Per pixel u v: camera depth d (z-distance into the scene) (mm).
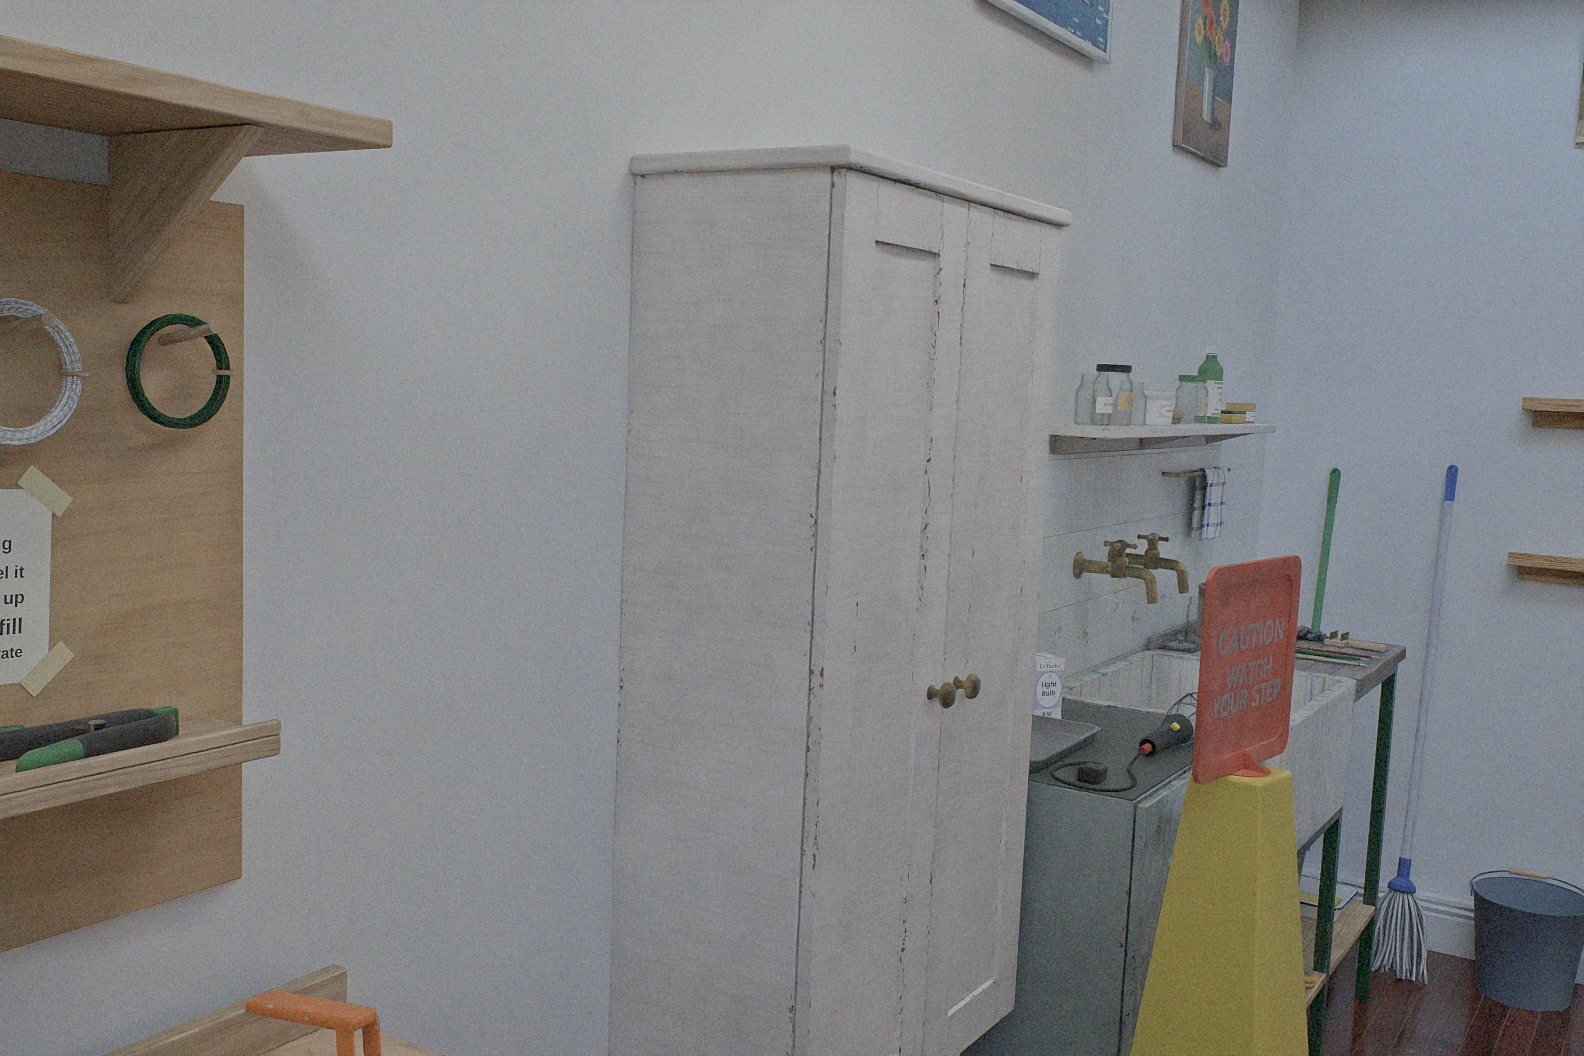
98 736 1129
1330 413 4141
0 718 1141
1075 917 2211
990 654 2058
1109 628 3245
